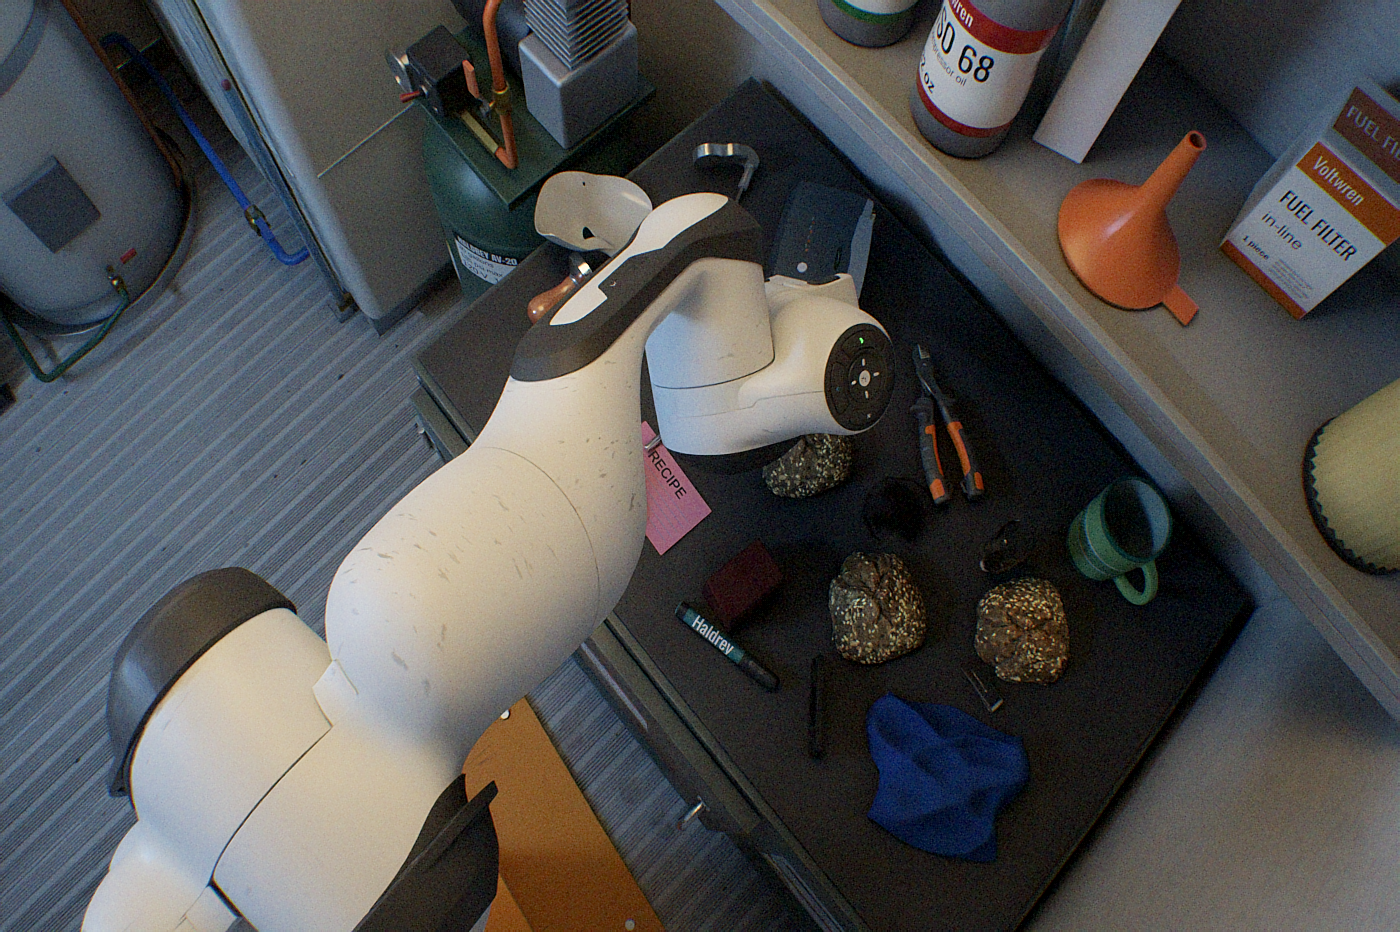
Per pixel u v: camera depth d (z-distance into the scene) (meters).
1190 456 0.613
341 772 0.374
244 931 0.394
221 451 1.853
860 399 0.631
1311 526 0.606
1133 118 0.712
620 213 1.148
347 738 0.381
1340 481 0.579
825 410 0.625
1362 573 0.596
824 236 1.099
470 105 1.246
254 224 1.784
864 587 0.980
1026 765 0.928
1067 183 0.686
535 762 1.678
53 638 1.710
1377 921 0.509
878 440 1.072
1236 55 0.686
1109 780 0.959
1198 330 0.651
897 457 1.066
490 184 1.207
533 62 1.127
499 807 1.649
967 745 0.943
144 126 1.770
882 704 0.966
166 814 0.373
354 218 1.543
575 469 0.448
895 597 0.972
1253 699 0.888
